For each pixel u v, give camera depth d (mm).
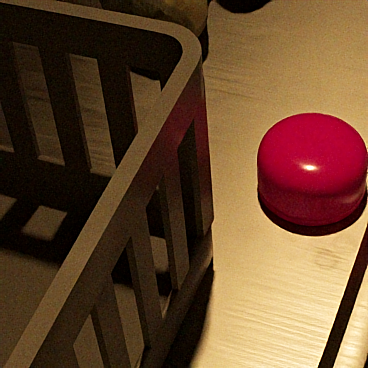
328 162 386
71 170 396
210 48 477
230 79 461
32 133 389
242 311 374
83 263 256
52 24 333
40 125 449
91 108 454
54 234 402
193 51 310
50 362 248
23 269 391
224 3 500
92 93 461
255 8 496
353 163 388
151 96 457
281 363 358
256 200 411
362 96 448
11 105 379
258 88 456
